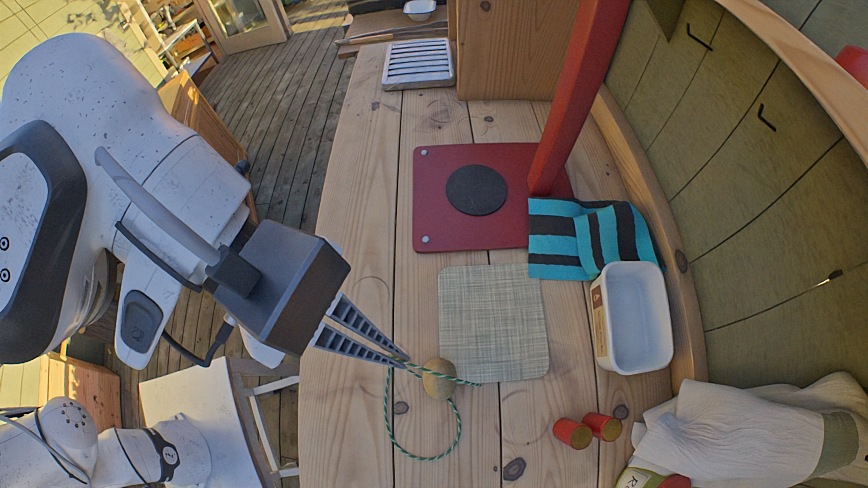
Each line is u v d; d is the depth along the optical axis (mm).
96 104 58
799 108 78
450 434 299
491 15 364
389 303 376
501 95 518
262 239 104
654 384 290
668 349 267
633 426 269
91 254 80
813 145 72
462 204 417
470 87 503
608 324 286
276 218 1494
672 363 293
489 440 292
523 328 345
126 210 83
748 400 109
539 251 380
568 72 235
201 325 1253
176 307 1306
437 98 543
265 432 851
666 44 266
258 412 881
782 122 108
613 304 342
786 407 64
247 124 1923
